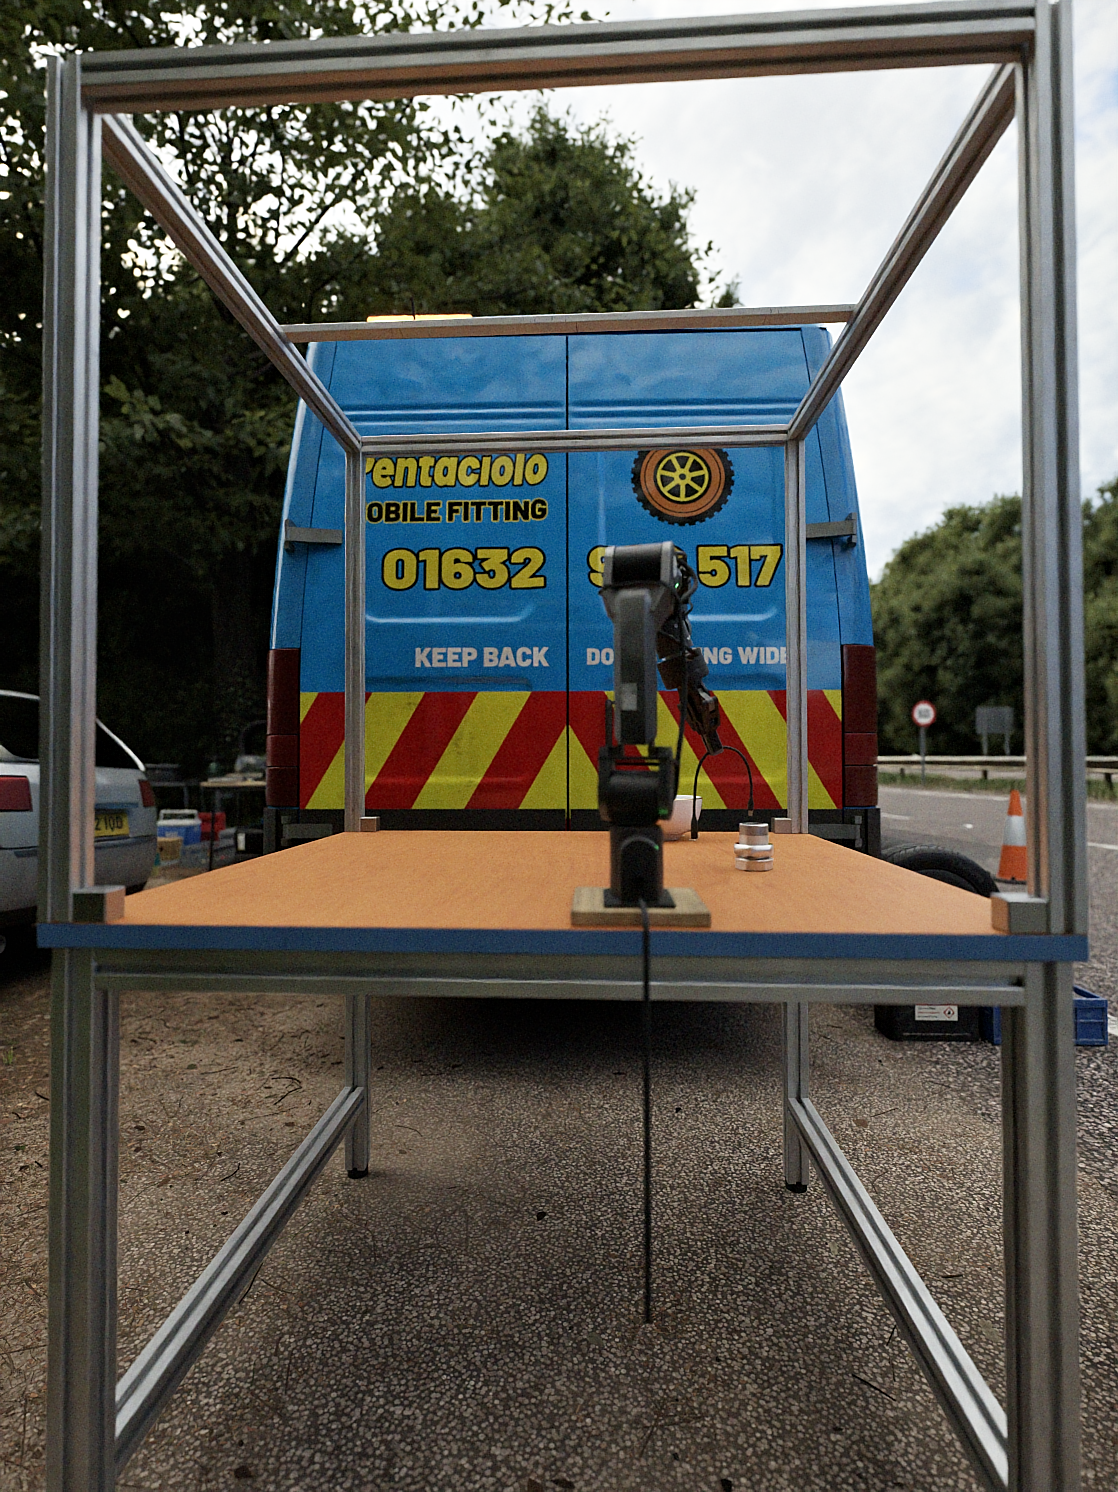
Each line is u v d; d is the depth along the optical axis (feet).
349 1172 6.026
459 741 7.921
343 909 2.998
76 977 2.823
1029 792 2.661
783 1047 5.936
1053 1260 2.589
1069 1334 2.549
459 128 31.575
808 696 7.793
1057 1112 2.567
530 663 7.888
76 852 2.790
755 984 2.638
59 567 2.816
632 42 2.693
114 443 24.300
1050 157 2.596
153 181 3.291
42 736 2.777
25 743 41.062
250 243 29.052
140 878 13.614
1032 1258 2.561
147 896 3.290
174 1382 3.308
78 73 2.820
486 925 2.706
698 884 3.568
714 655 7.831
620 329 4.656
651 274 39.185
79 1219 2.766
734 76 2.783
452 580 8.004
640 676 2.857
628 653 2.870
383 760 7.942
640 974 2.696
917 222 3.569
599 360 8.272
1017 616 128.413
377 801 7.909
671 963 2.654
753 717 7.832
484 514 8.073
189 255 3.767
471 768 7.912
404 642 7.933
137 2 24.782
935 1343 3.374
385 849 4.959
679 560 3.236
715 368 8.209
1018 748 128.552
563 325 4.611
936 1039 8.856
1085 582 123.867
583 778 7.847
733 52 2.689
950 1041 8.854
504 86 2.823
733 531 7.964
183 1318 3.564
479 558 8.019
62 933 2.757
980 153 3.145
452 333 4.696
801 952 2.595
